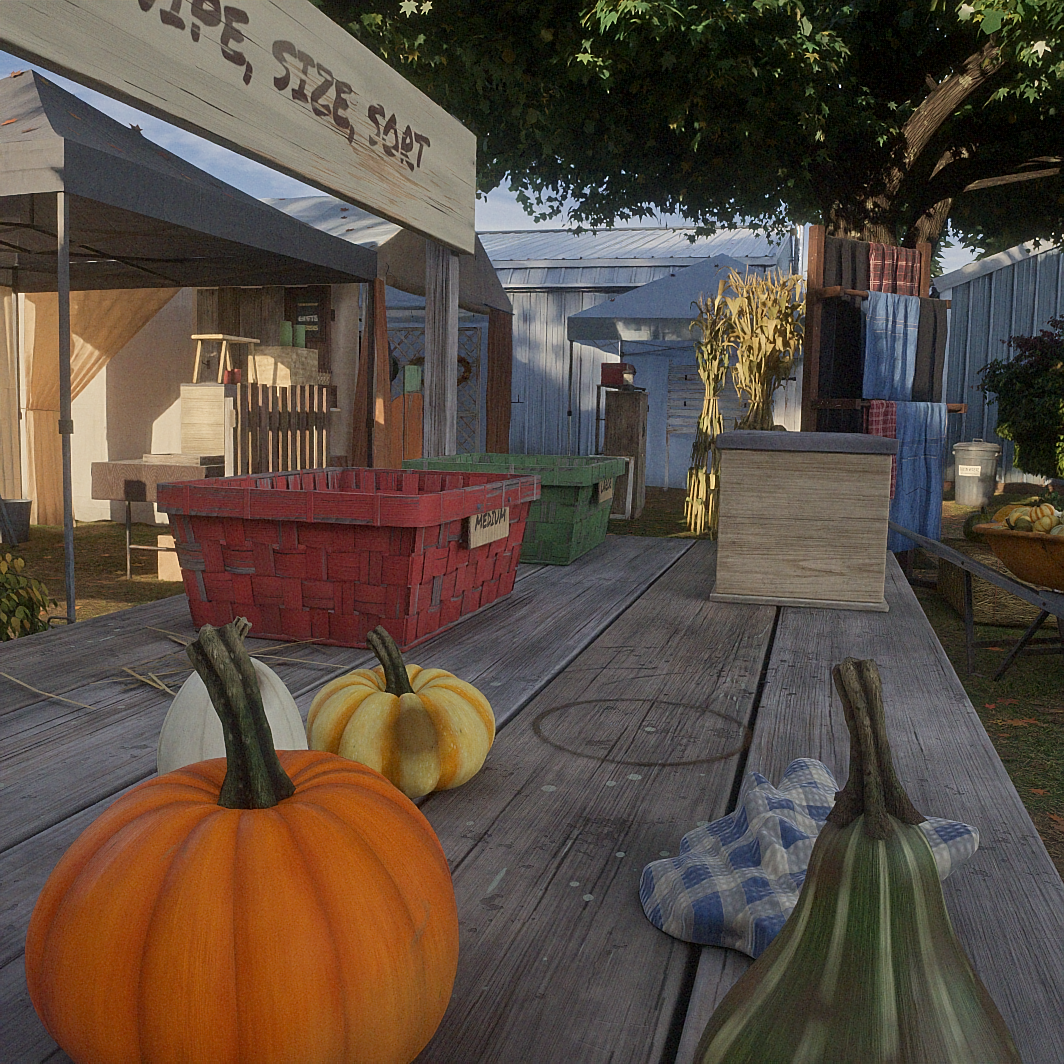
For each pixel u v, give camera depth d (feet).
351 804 0.863
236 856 0.783
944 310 19.881
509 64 20.739
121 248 23.843
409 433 24.701
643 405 33.147
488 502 2.828
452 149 4.775
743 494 3.280
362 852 0.818
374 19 17.765
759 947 1.087
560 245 65.710
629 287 55.918
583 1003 1.030
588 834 1.457
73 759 1.701
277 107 3.255
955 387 49.694
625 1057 0.941
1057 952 1.135
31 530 25.760
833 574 3.239
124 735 1.837
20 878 1.261
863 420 20.022
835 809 0.671
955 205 27.213
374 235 27.036
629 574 3.871
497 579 3.153
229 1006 0.732
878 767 0.662
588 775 1.699
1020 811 1.562
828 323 19.192
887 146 22.640
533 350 58.128
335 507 2.450
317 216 29.941
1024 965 1.107
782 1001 0.669
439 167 4.631
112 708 1.999
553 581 3.670
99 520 29.068
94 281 24.928
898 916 0.643
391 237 26.530
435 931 0.837
